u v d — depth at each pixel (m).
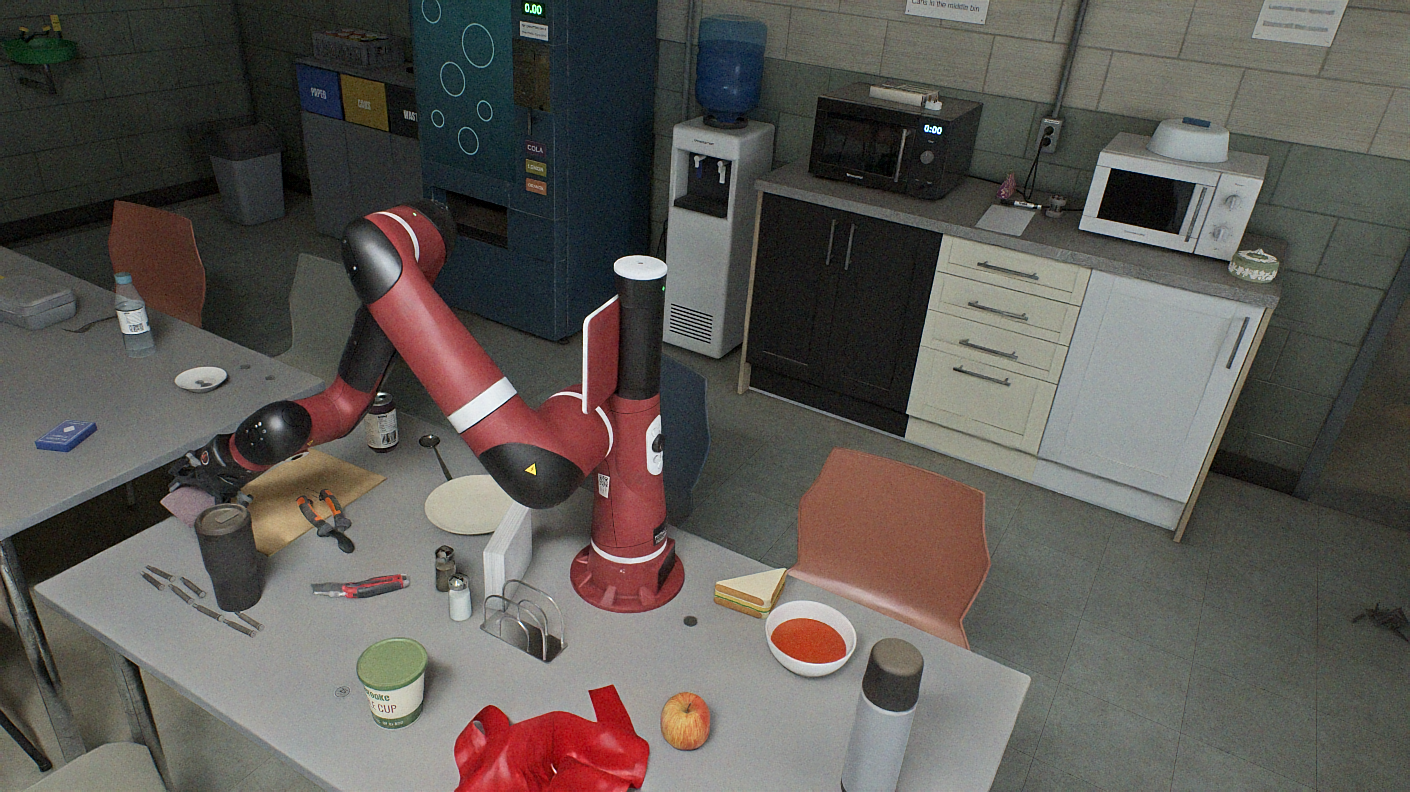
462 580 1.569
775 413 3.780
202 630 1.548
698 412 2.322
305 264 2.797
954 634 2.018
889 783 1.307
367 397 1.664
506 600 1.522
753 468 3.418
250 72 5.536
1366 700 2.622
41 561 2.739
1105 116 3.331
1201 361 2.945
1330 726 2.528
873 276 3.394
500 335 4.224
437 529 1.817
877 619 1.680
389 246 1.360
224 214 5.311
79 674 2.388
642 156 4.195
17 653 2.435
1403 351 4.761
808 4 3.708
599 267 4.167
